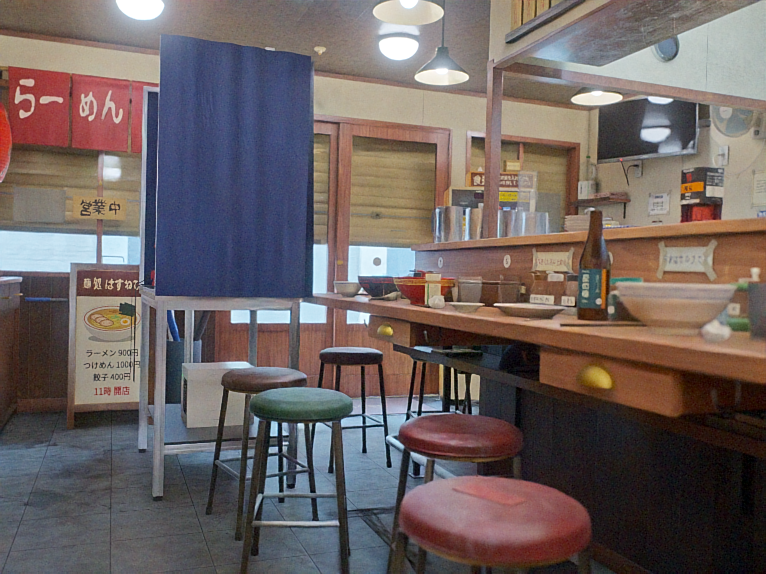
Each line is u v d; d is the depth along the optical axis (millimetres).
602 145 5161
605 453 2226
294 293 2930
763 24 3455
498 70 2937
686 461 1913
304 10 3872
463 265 2666
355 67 4909
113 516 2600
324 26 4113
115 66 4553
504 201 4945
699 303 1201
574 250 2026
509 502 1141
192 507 2722
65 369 4497
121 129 4503
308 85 2947
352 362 3278
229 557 2255
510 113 5591
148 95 3537
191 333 4335
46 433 3867
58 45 4432
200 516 2624
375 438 3958
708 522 1839
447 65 3285
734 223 1487
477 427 1715
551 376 1390
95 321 4111
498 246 2418
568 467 2404
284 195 2898
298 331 2985
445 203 5227
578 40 2618
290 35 4285
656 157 4863
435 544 1062
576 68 3078
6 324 3858
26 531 2430
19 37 4350
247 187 2852
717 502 1813
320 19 4002
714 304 1208
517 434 1704
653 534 2024
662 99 4832
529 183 4997
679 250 1648
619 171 5491
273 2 3769
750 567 1717
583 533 1083
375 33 4209
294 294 2931
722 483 1800
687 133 4705
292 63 2903
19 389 4407
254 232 2860
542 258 2170
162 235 2743
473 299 2341
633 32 2519
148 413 3519
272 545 2364
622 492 2149
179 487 2968
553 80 3062
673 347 1076
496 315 1743
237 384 2463
